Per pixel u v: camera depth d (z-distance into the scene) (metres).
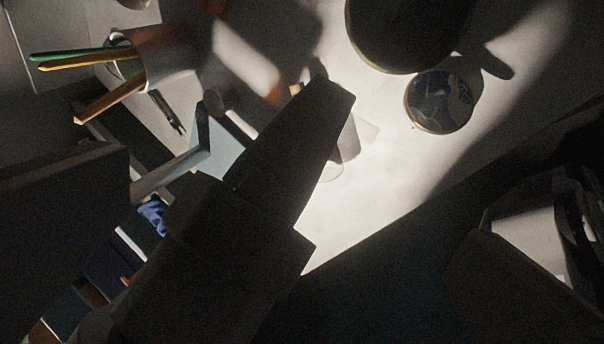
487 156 0.215
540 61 0.165
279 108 0.311
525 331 0.051
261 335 4.162
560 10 0.147
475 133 0.211
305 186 0.100
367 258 1.733
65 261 0.051
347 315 2.289
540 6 0.151
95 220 0.058
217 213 0.085
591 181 0.608
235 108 0.352
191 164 0.392
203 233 0.083
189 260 0.097
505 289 0.058
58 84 0.483
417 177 0.261
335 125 0.107
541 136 0.742
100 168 0.056
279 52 0.270
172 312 0.092
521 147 0.786
